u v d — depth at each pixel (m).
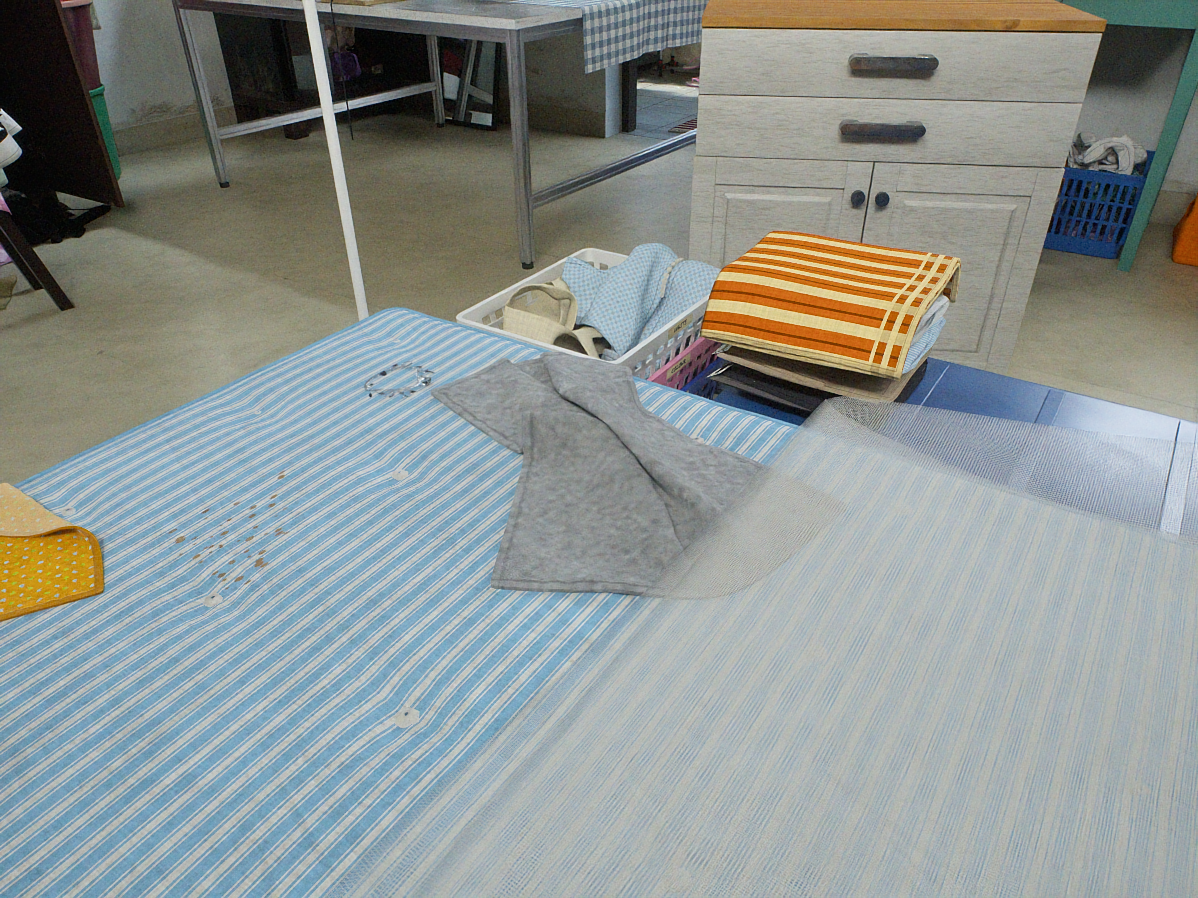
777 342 1.193
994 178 1.800
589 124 4.118
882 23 1.679
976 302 1.949
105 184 3.039
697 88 5.091
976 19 1.652
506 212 3.177
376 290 2.569
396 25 2.561
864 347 1.130
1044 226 1.837
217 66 4.138
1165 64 2.815
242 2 2.878
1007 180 1.798
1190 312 2.395
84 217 3.102
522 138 2.478
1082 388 2.040
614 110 4.103
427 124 4.373
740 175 1.876
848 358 1.139
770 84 1.768
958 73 1.705
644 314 1.614
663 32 2.854
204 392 2.054
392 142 4.067
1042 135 1.743
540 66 4.128
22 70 2.973
